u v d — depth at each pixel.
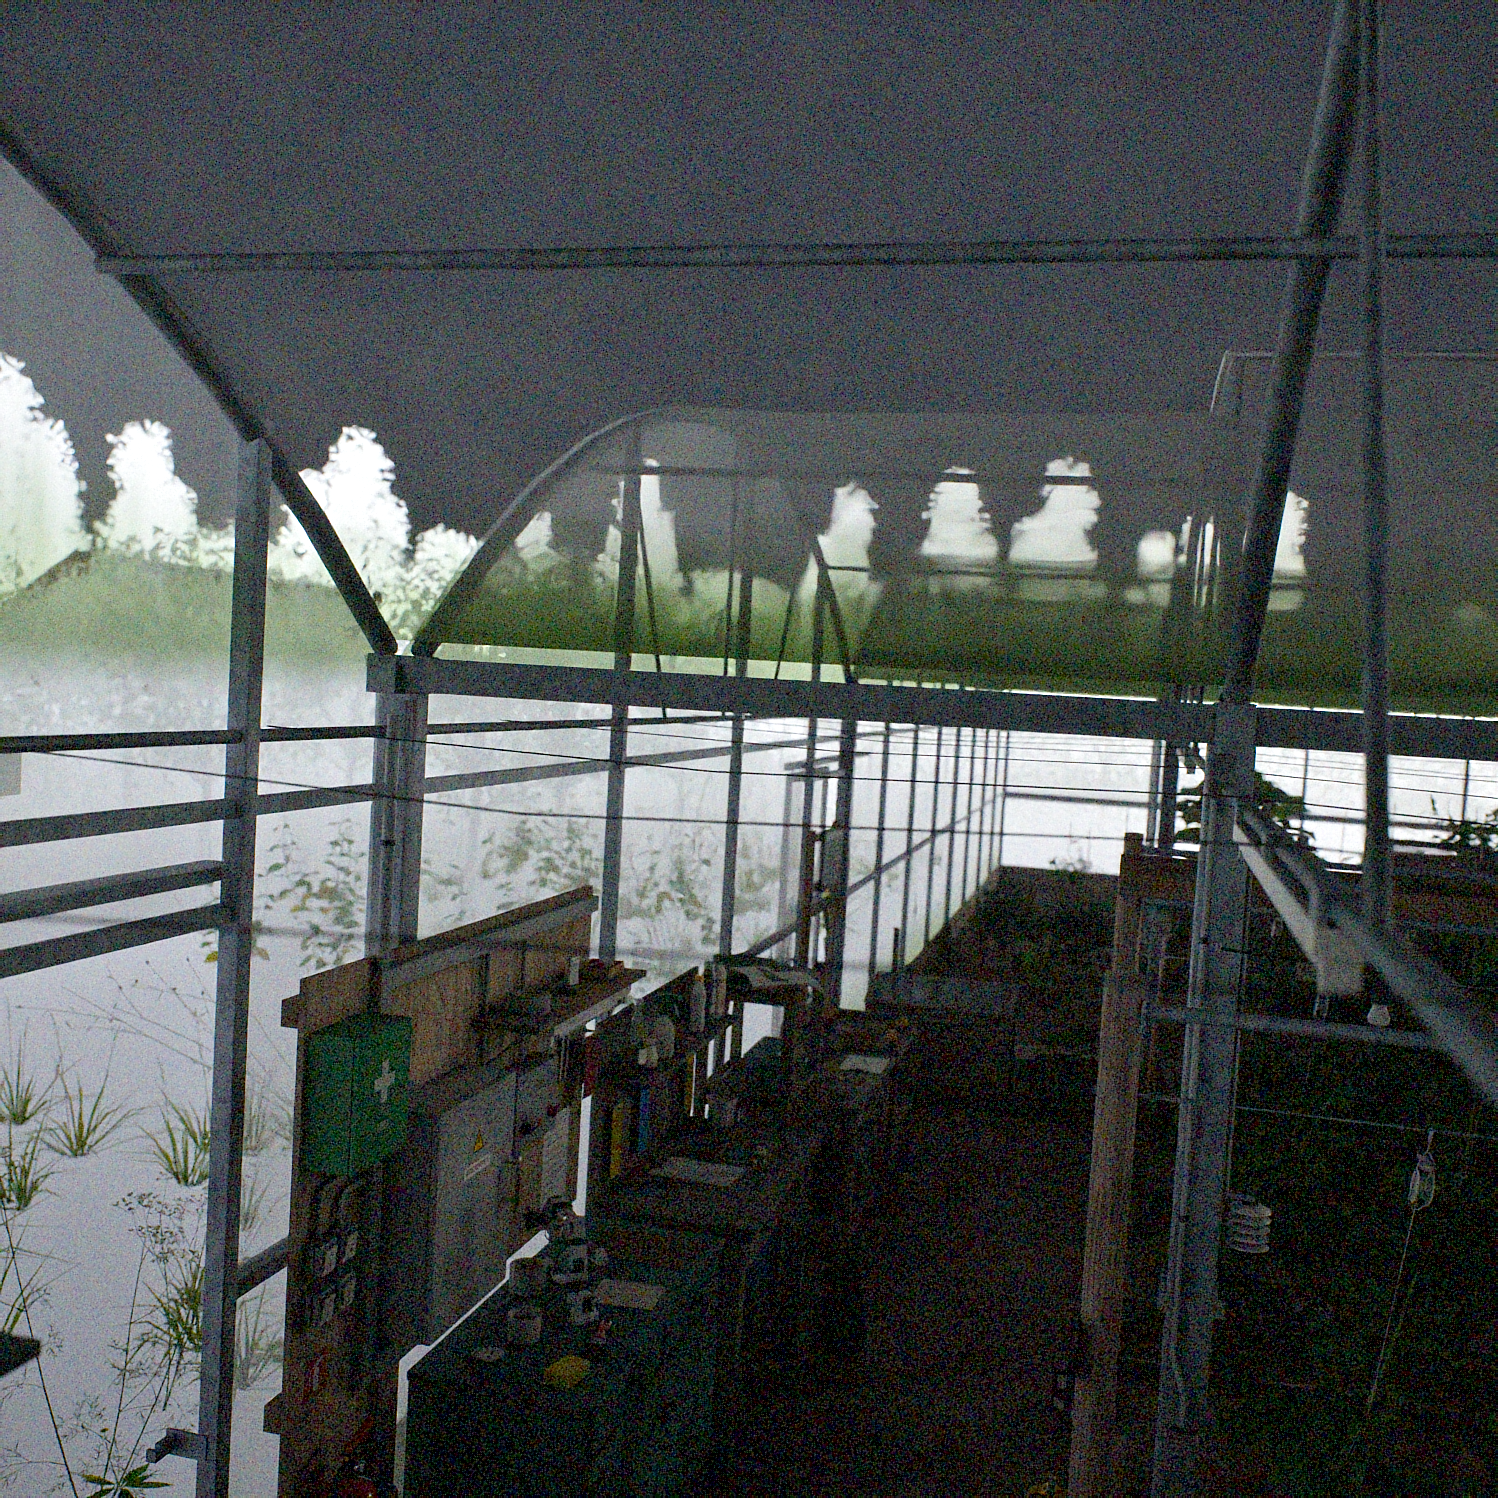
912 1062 8.332
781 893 8.596
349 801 3.546
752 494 6.868
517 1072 4.248
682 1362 4.456
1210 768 3.246
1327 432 5.999
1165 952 7.690
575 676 3.553
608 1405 3.806
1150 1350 6.069
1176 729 3.227
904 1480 5.078
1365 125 1.600
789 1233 5.952
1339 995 0.865
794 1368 5.862
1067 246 2.179
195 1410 5.113
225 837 3.111
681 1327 4.422
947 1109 9.618
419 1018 3.752
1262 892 3.634
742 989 6.119
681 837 24.596
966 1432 5.433
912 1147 8.778
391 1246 3.583
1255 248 2.115
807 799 8.528
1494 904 3.513
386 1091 3.344
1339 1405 2.899
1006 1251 7.224
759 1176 5.448
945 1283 6.789
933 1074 9.694
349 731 3.510
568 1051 4.786
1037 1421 5.547
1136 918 4.618
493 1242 3.894
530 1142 4.300
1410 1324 4.424
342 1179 3.392
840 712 3.415
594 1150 5.034
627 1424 3.970
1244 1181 4.451
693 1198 5.177
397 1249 3.579
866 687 3.372
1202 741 3.223
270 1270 3.353
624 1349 3.991
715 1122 5.957
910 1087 8.339
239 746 3.095
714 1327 4.799
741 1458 5.161
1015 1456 5.284
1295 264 2.180
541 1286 4.310
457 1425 3.779
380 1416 3.647
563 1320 4.147
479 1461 3.767
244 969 3.140
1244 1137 6.248
